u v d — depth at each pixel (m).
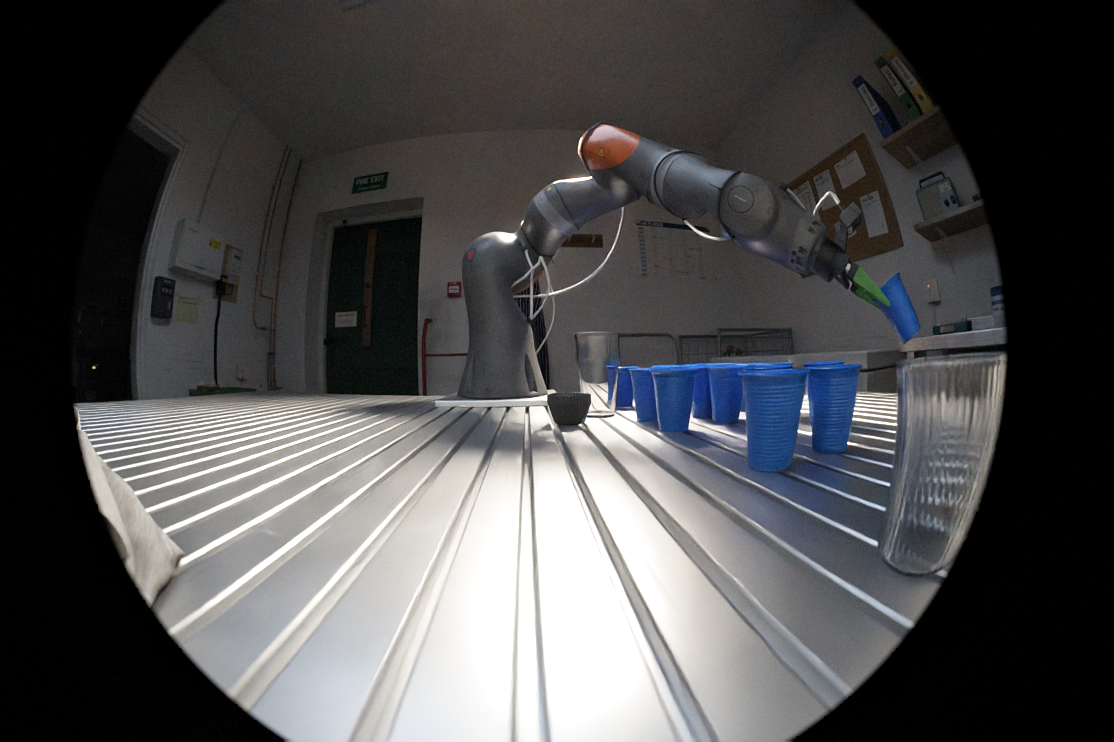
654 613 0.102
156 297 0.861
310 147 2.058
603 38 1.343
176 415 0.377
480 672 0.073
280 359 2.169
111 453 0.103
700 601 0.103
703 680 0.057
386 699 0.056
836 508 0.141
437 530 0.186
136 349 0.742
